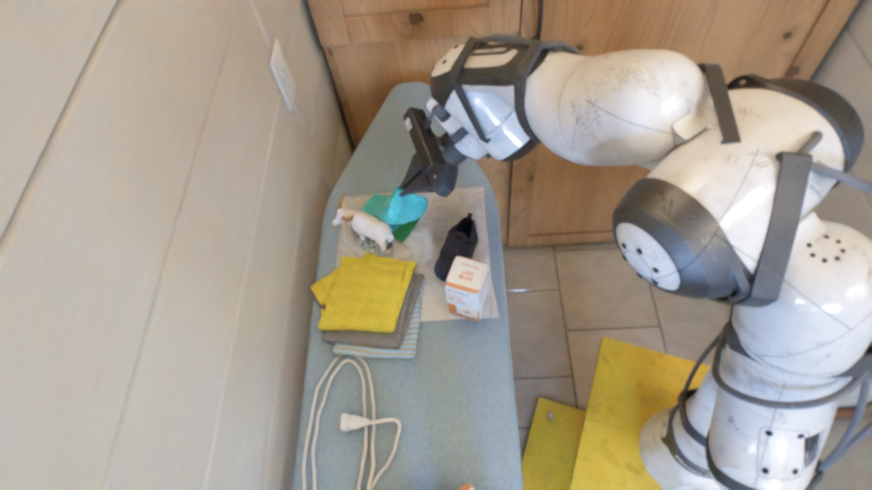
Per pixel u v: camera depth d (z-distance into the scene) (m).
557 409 1.728
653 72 0.428
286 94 1.003
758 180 0.385
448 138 0.863
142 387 0.531
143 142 0.554
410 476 0.837
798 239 0.405
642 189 0.415
